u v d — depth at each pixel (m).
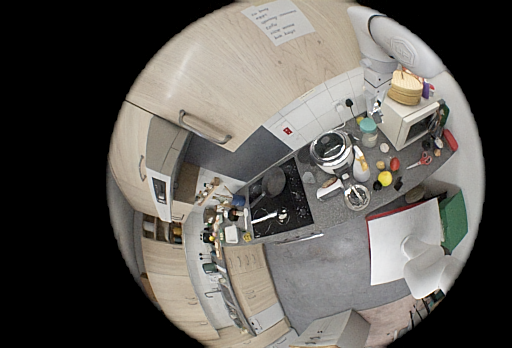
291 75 0.182
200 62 0.082
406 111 0.270
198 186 0.925
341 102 0.563
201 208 1.407
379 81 0.134
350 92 0.507
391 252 0.388
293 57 0.142
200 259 1.140
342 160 0.505
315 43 0.113
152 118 0.095
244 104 0.217
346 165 0.531
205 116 0.200
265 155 0.854
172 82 0.075
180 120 0.147
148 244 0.385
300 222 0.696
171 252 0.666
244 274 1.234
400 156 0.464
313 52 0.134
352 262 1.112
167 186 0.159
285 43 0.109
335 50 0.127
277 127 0.649
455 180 0.247
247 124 0.269
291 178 0.828
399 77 0.205
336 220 0.588
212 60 0.093
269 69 0.159
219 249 1.170
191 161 0.638
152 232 0.614
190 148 0.546
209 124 0.224
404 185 0.425
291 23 0.063
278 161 0.956
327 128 0.755
